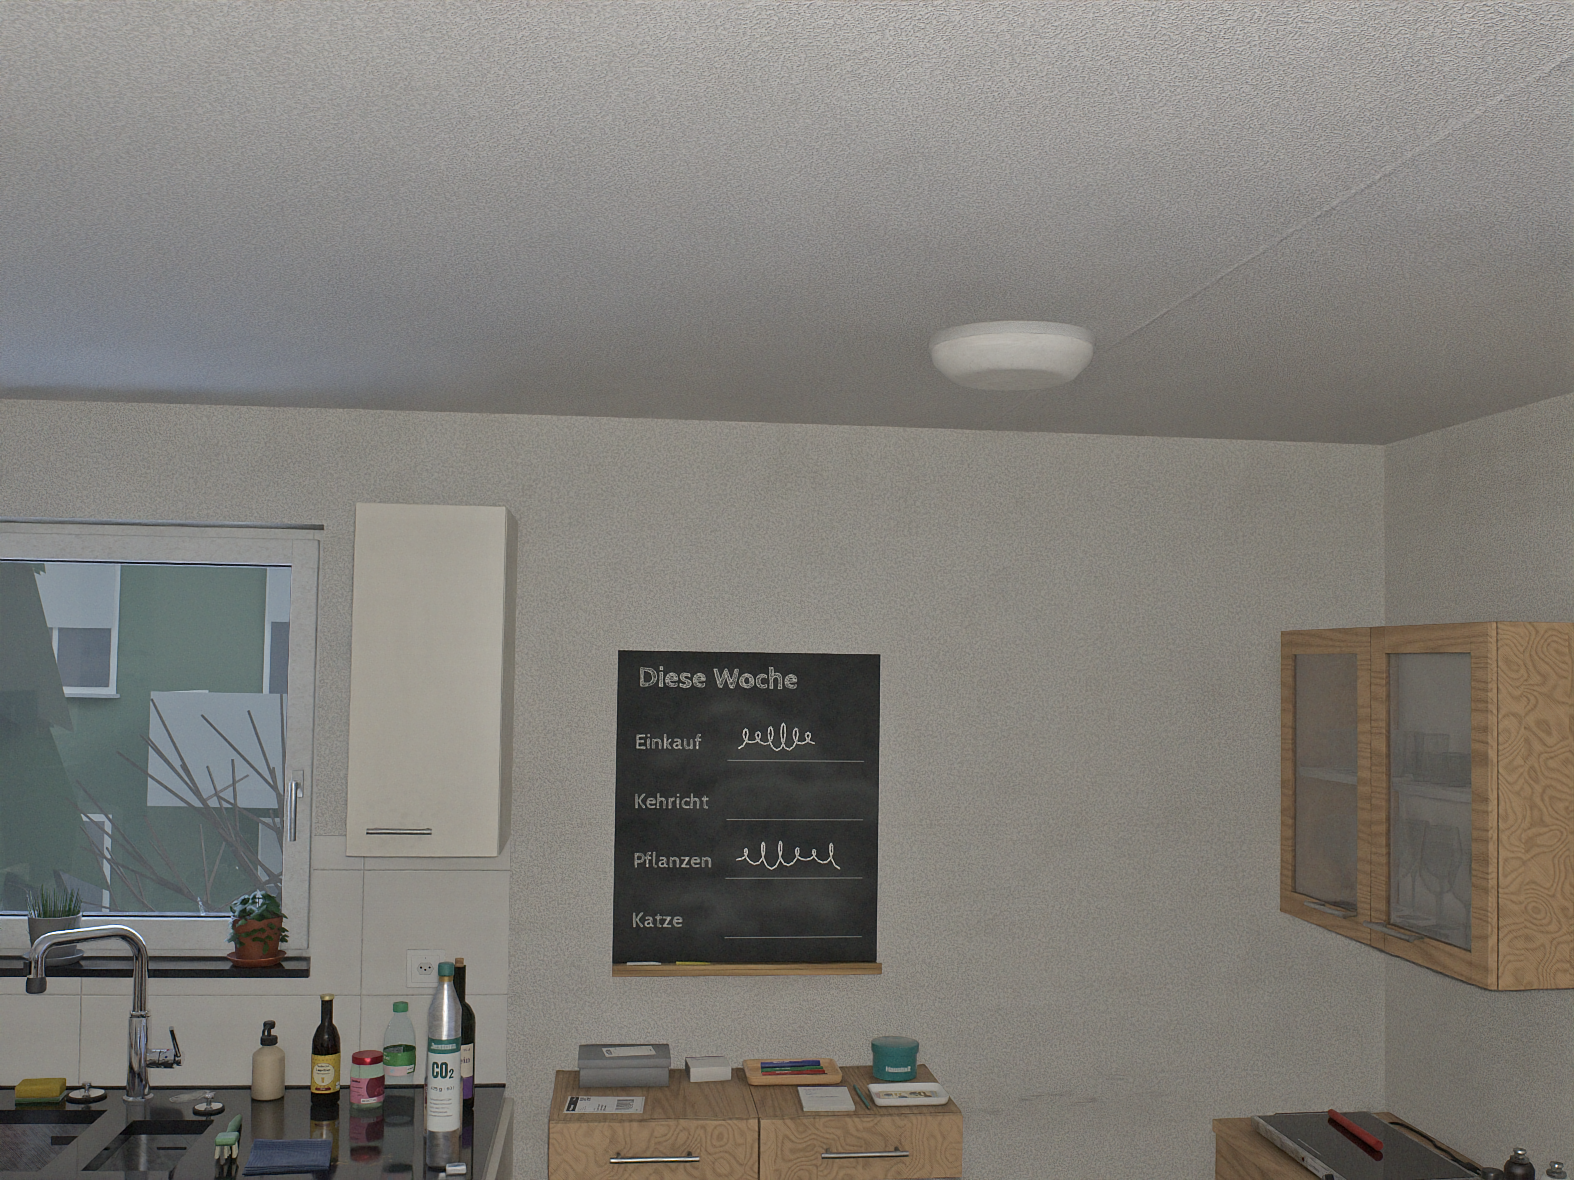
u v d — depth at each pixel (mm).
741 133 1523
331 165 1636
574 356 2667
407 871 3222
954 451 3427
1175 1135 3405
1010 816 3398
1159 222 1804
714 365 2732
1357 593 3528
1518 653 2605
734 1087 3136
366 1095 3017
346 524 3254
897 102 1431
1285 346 2486
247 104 1453
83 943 3258
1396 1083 3419
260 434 3241
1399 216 1757
